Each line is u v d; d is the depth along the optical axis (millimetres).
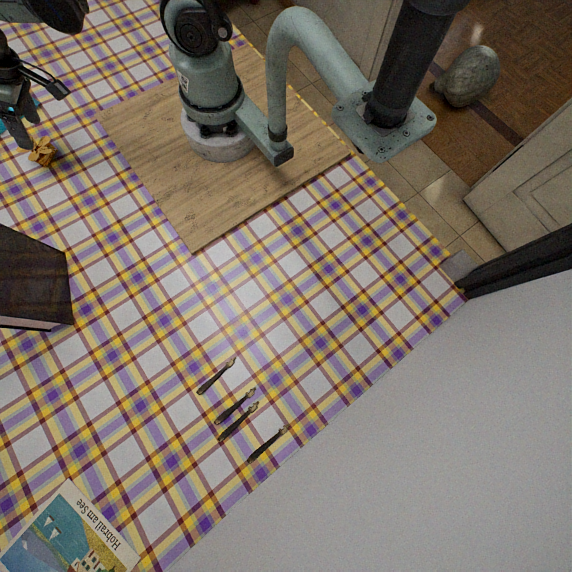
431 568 136
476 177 1432
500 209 1235
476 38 1732
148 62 619
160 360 440
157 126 559
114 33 638
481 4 1819
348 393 438
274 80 332
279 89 344
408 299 487
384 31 1317
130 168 539
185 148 547
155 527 379
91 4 659
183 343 449
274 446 412
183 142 551
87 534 374
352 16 1410
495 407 200
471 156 1473
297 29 234
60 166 533
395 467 218
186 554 368
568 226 322
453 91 1438
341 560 177
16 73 393
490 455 167
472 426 199
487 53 1344
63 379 426
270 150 448
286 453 410
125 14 656
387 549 161
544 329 246
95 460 398
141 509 384
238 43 649
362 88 207
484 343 300
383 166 1430
